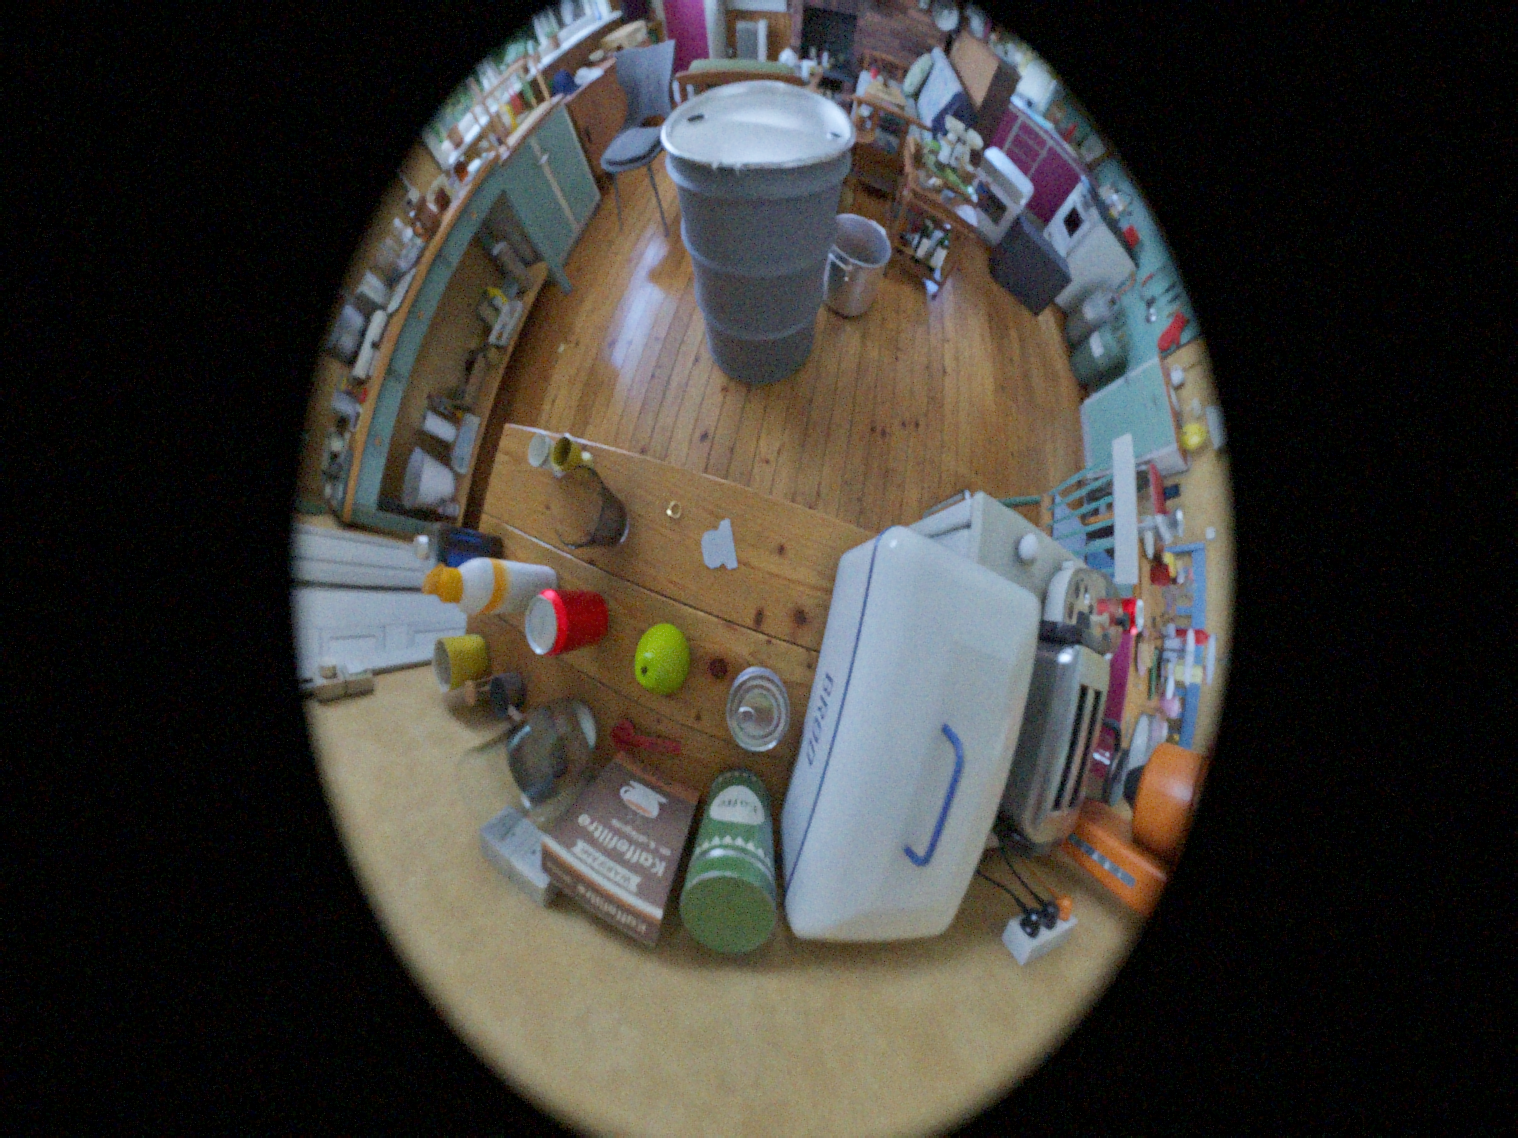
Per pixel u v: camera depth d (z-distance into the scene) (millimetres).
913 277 1376
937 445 1292
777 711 341
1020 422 1315
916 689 198
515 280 1013
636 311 1341
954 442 1295
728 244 667
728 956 202
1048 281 1102
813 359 1317
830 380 1309
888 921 180
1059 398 1343
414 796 142
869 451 1284
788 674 373
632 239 1391
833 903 185
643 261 1372
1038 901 204
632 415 1293
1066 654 220
